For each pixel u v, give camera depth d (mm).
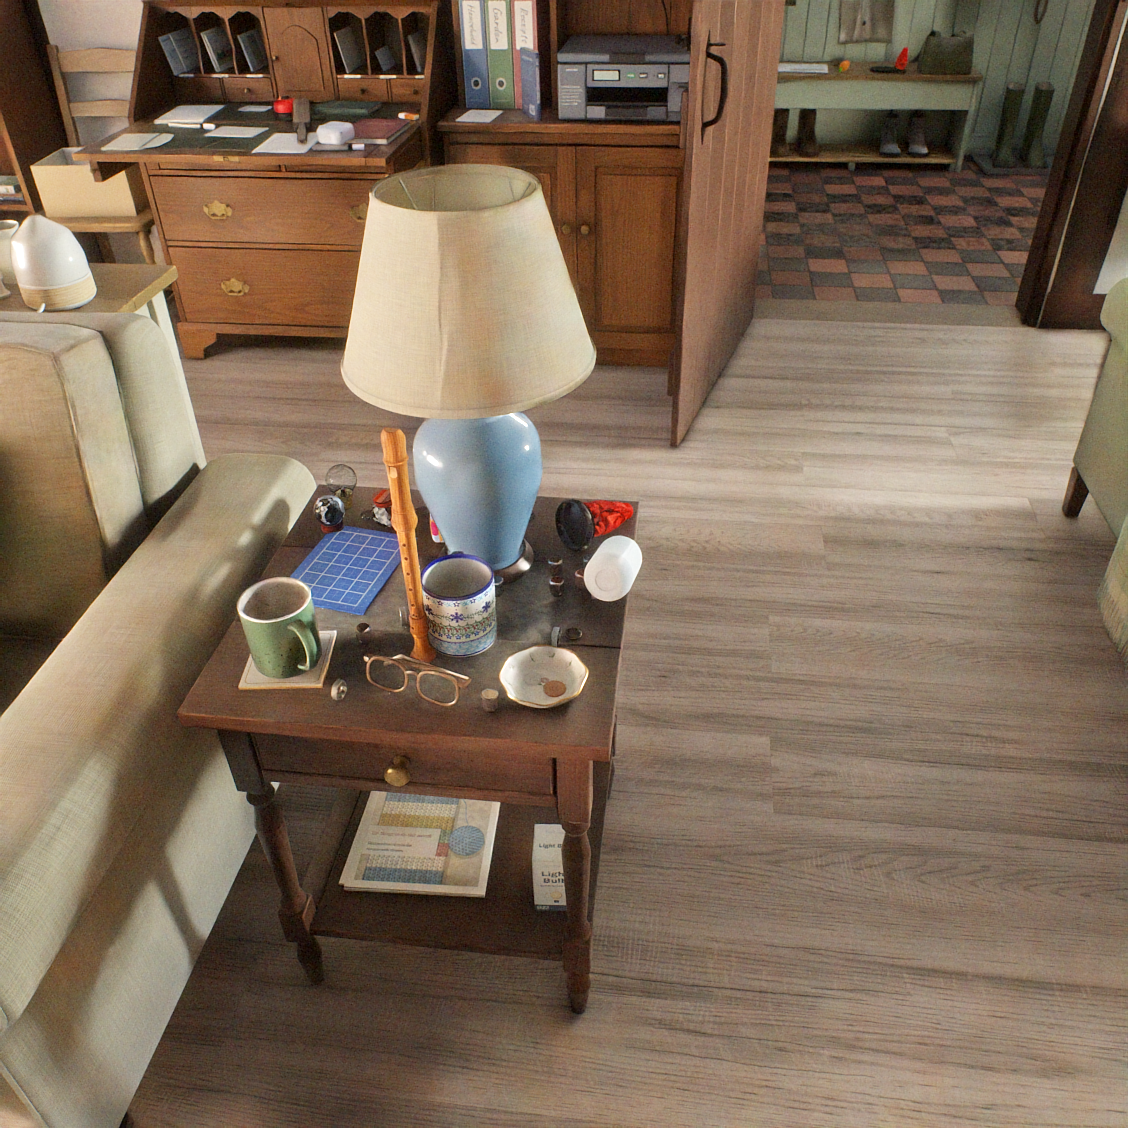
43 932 981
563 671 1169
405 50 3040
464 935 1417
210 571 1363
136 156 2664
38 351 1298
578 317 1129
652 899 1646
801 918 1612
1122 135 3113
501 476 1196
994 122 5315
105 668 1203
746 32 2606
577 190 2968
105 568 1447
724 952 1565
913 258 4113
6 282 1818
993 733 1936
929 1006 1487
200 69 3210
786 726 1960
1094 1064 1413
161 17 3085
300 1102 1389
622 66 2780
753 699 2023
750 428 2952
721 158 2631
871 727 1954
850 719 1973
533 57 2804
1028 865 1687
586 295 3161
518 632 1241
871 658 2118
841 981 1522
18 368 1309
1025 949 1560
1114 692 2022
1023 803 1795
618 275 3111
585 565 1324
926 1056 1426
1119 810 1779
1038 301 3460
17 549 1430
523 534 1311
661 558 2426
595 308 3192
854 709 1995
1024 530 2497
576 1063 1427
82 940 1127
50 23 3323
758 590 2316
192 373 3328
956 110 5202
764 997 1503
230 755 1209
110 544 1441
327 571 1347
